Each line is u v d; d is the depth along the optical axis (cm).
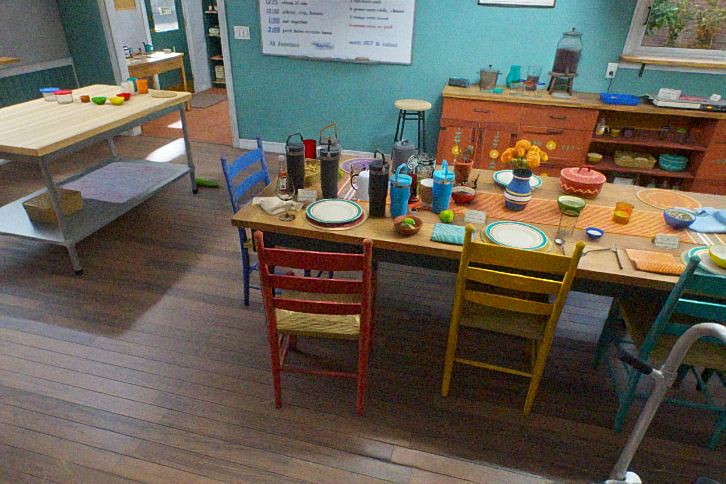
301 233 201.7
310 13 435.1
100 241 333.7
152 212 376.4
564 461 189.9
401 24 420.8
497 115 394.1
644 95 384.2
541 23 395.4
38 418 200.8
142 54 605.6
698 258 155.5
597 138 385.1
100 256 316.2
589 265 180.5
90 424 198.9
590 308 280.7
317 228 200.8
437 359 239.1
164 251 324.2
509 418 207.9
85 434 194.6
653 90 399.2
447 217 205.4
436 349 245.6
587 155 401.9
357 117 473.6
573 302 285.6
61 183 359.9
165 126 588.4
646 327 195.1
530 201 231.7
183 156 493.8
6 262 306.5
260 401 212.3
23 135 266.0
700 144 378.5
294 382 222.8
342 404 212.1
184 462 184.7
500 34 406.8
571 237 200.2
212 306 272.0
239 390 217.6
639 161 398.1
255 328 256.1
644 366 129.5
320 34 442.0
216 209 384.7
